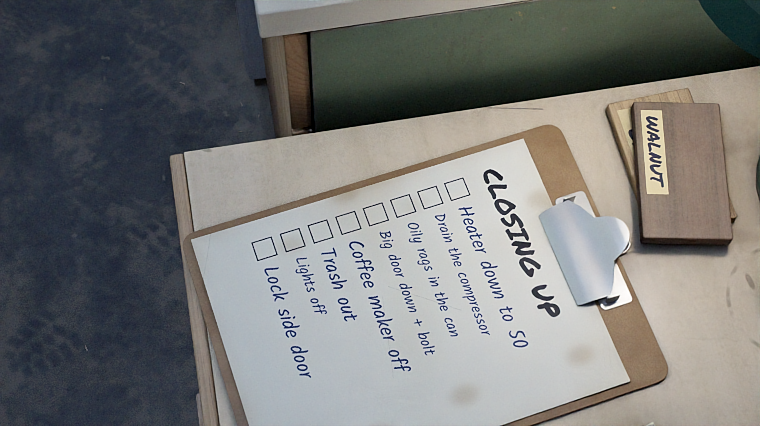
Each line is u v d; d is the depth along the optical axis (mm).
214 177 1065
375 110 1115
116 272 1834
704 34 1097
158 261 1842
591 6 1025
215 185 1062
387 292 1022
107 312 1810
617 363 1001
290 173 1068
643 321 1017
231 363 996
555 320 1015
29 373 1772
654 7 1043
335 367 997
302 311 1015
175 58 1977
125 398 1760
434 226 1046
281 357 999
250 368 995
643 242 1032
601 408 992
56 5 2011
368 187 1059
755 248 1048
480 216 1050
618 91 1104
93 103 1943
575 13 1030
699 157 1053
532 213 1052
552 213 1045
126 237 1856
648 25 1067
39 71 1963
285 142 1079
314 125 1128
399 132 1085
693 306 1027
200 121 1934
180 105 1944
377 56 1036
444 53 1050
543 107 1097
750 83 1110
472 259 1035
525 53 1073
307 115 1109
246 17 1761
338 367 997
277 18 962
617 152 1081
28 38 1987
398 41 1021
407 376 995
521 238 1043
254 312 1014
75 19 2002
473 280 1027
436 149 1079
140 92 1952
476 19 1012
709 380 1002
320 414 981
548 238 1042
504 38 1046
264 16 957
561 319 1015
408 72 1067
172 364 1781
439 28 1015
